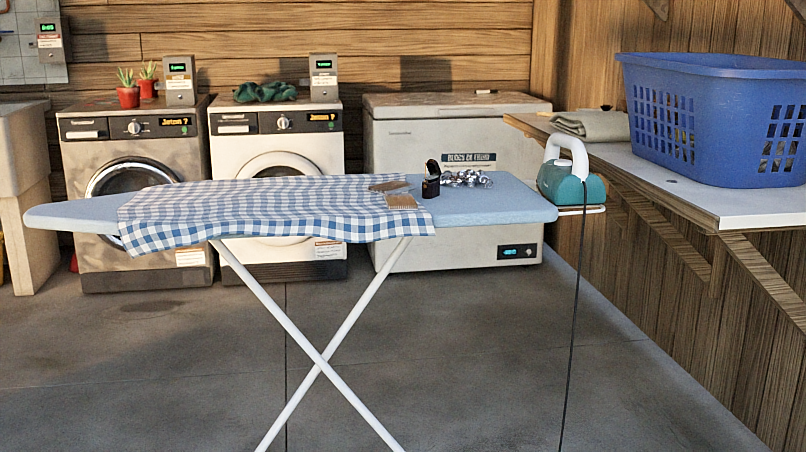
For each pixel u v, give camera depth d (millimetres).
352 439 2143
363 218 1366
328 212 1410
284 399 2364
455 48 3756
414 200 1458
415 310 3067
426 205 1463
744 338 2093
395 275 3468
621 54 1827
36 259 3268
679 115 1614
